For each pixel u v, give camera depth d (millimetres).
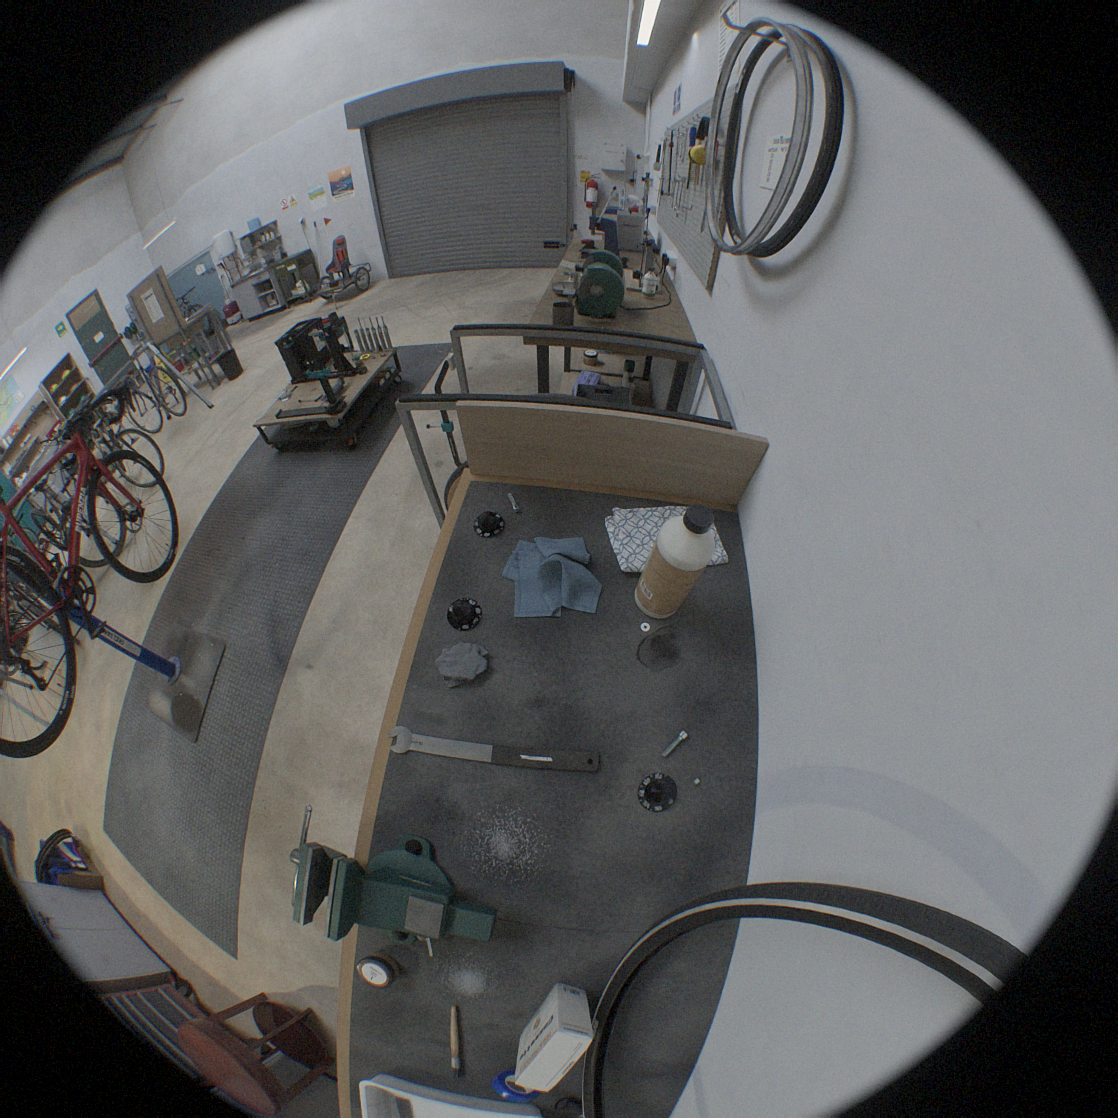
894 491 297
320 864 356
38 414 1752
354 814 1155
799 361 494
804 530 504
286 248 3679
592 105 2012
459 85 1633
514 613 672
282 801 1148
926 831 158
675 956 359
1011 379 107
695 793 506
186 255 3139
